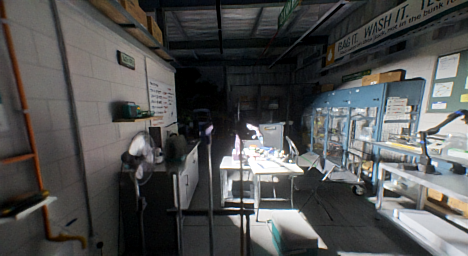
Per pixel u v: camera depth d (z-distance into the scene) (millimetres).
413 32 2786
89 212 1384
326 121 4332
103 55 1601
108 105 1647
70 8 1296
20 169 966
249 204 2687
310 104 5145
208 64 7907
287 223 1718
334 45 4839
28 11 1034
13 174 938
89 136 1414
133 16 1956
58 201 1162
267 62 7832
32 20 1051
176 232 1264
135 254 1827
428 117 2738
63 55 1220
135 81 2148
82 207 1342
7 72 926
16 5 980
